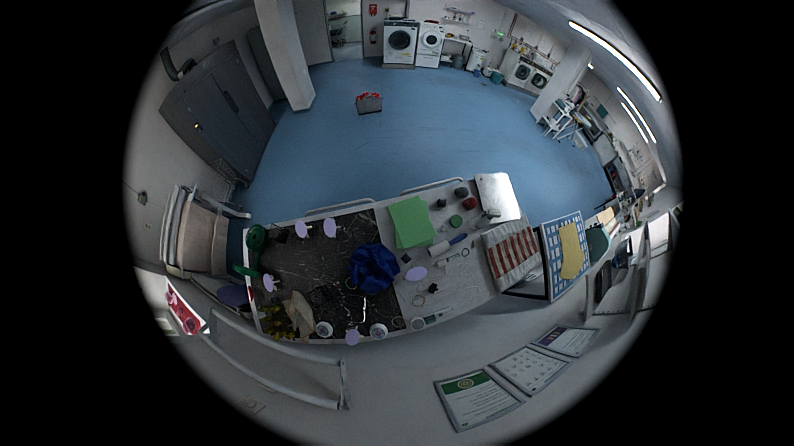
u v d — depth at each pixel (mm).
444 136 2251
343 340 494
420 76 3117
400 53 2903
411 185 1855
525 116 2895
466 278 677
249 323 457
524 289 1107
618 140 1920
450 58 3602
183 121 420
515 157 2218
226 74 794
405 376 342
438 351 527
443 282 667
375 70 3163
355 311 575
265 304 499
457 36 2866
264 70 1813
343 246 712
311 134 2131
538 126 2806
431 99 2679
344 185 1797
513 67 2937
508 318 683
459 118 2488
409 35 2468
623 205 1110
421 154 2066
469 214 832
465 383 240
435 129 2304
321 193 1730
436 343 617
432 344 612
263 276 531
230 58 733
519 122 2718
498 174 930
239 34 824
